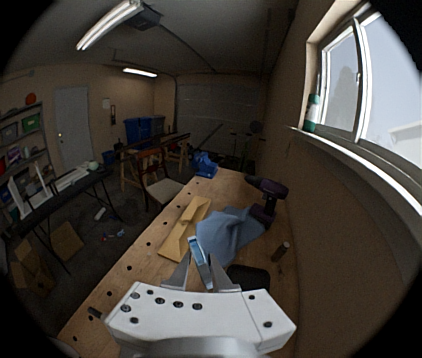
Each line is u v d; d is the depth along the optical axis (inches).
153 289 3.11
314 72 19.73
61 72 34.60
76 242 32.09
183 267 5.61
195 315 2.24
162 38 52.76
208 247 16.90
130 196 73.79
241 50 68.27
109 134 109.45
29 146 29.13
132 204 67.93
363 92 7.02
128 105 121.46
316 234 12.54
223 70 118.87
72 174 35.06
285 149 37.07
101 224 49.80
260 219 20.28
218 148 159.15
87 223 46.98
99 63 64.01
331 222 10.34
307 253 12.77
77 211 50.86
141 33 41.60
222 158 136.18
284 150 38.05
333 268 6.88
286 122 39.16
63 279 17.04
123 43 47.05
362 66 5.17
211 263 6.61
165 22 35.61
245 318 2.10
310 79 21.10
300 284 10.62
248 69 108.00
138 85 123.17
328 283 6.34
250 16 28.88
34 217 12.59
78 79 53.48
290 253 15.73
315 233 12.85
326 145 9.88
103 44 38.54
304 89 22.96
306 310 6.48
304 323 5.14
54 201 21.33
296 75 27.85
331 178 12.43
